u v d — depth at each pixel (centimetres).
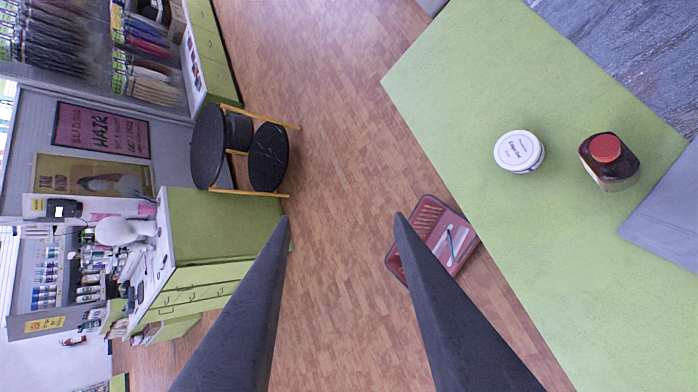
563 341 39.5
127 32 286.0
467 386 9.4
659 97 34.5
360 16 197.5
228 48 354.3
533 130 43.6
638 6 36.3
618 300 36.0
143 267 211.0
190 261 174.9
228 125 281.6
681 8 33.8
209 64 309.8
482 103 49.1
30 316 271.6
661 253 33.4
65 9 253.1
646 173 35.0
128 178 232.9
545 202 42.0
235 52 338.9
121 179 228.9
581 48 40.1
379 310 170.5
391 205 169.3
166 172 258.3
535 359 115.6
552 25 42.6
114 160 233.3
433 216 150.3
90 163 220.8
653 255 34.2
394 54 175.0
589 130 39.0
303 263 223.7
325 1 225.6
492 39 48.7
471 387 9.4
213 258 185.1
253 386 9.5
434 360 11.4
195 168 214.5
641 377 34.2
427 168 154.5
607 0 38.5
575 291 38.9
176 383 9.4
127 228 180.4
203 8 371.0
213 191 196.6
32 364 673.6
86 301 302.5
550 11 42.9
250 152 257.8
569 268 39.5
